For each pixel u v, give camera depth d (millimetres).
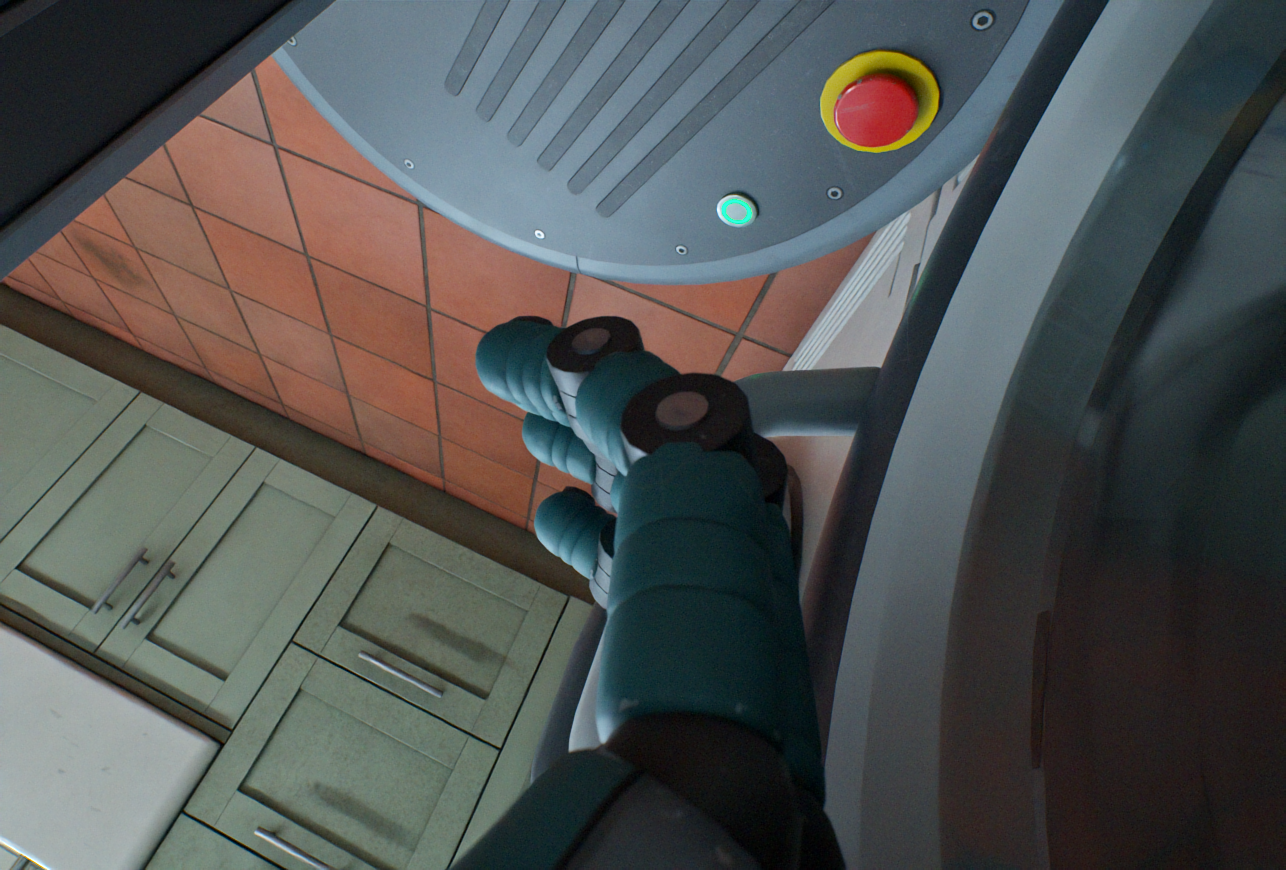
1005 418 184
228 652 1330
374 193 864
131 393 1578
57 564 1382
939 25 277
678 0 310
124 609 1344
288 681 1307
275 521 1468
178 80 246
